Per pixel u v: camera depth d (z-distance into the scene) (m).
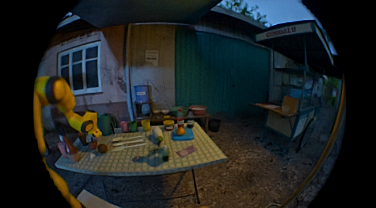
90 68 1.691
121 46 1.715
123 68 1.858
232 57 2.488
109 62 1.735
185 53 2.175
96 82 1.820
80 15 0.674
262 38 1.338
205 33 2.125
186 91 2.410
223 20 2.067
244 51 2.505
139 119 1.860
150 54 1.928
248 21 1.718
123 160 0.557
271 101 1.590
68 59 1.412
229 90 2.697
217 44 2.295
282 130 1.390
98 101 1.867
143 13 1.154
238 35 2.272
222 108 2.808
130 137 0.809
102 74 1.754
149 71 2.022
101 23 1.207
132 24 1.630
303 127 1.306
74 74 1.579
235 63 2.525
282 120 1.396
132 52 1.818
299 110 1.092
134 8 0.936
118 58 1.770
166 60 2.049
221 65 2.469
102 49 1.604
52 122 1.543
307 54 1.567
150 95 2.160
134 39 1.748
